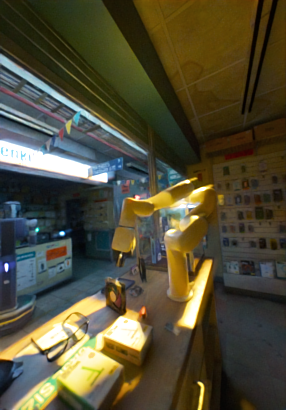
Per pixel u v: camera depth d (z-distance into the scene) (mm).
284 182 2179
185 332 491
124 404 317
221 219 2557
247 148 2429
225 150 2449
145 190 6051
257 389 1049
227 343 1417
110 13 646
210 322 1201
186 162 2740
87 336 502
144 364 397
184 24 993
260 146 2376
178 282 678
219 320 1711
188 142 1926
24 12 612
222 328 1596
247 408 954
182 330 500
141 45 907
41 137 1910
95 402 292
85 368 359
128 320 510
